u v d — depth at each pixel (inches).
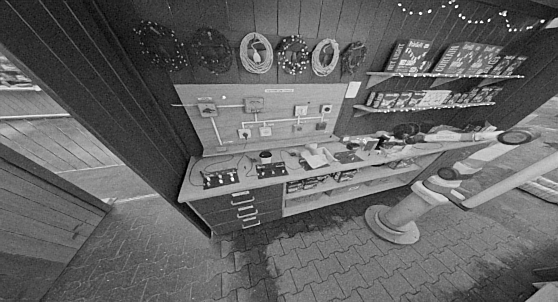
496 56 50.45
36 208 41.80
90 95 19.40
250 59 33.93
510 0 41.82
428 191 40.84
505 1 41.59
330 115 50.77
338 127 58.19
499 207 69.31
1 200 36.31
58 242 44.55
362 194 69.12
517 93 60.29
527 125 180.37
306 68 38.97
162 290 40.94
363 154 50.73
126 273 44.07
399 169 66.62
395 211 52.80
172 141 40.35
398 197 73.30
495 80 61.52
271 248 51.14
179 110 36.97
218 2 26.53
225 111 39.09
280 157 47.72
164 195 30.41
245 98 37.33
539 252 52.11
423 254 50.64
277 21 30.84
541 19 50.75
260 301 39.49
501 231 58.74
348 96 49.16
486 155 31.19
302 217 62.14
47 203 44.28
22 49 13.70
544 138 146.93
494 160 107.02
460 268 47.28
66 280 42.32
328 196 67.52
